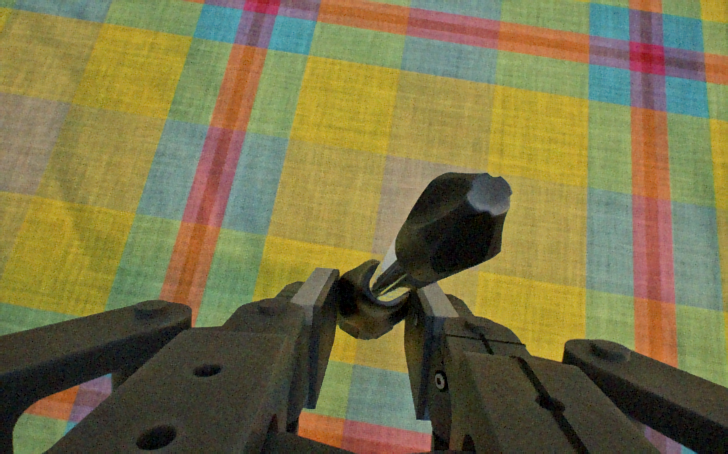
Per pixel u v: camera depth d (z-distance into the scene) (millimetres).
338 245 176
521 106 196
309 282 87
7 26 202
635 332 169
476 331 60
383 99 196
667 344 168
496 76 201
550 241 179
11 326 164
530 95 198
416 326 81
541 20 210
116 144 186
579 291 173
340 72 199
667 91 201
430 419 66
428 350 71
